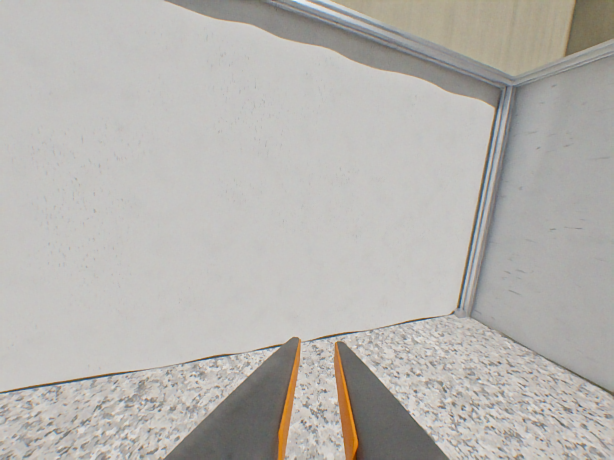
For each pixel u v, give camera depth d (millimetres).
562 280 599
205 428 60
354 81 555
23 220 392
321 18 483
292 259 582
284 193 544
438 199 725
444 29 667
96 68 388
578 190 574
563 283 597
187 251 490
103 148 411
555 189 620
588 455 377
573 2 832
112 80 397
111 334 470
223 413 66
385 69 577
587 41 808
